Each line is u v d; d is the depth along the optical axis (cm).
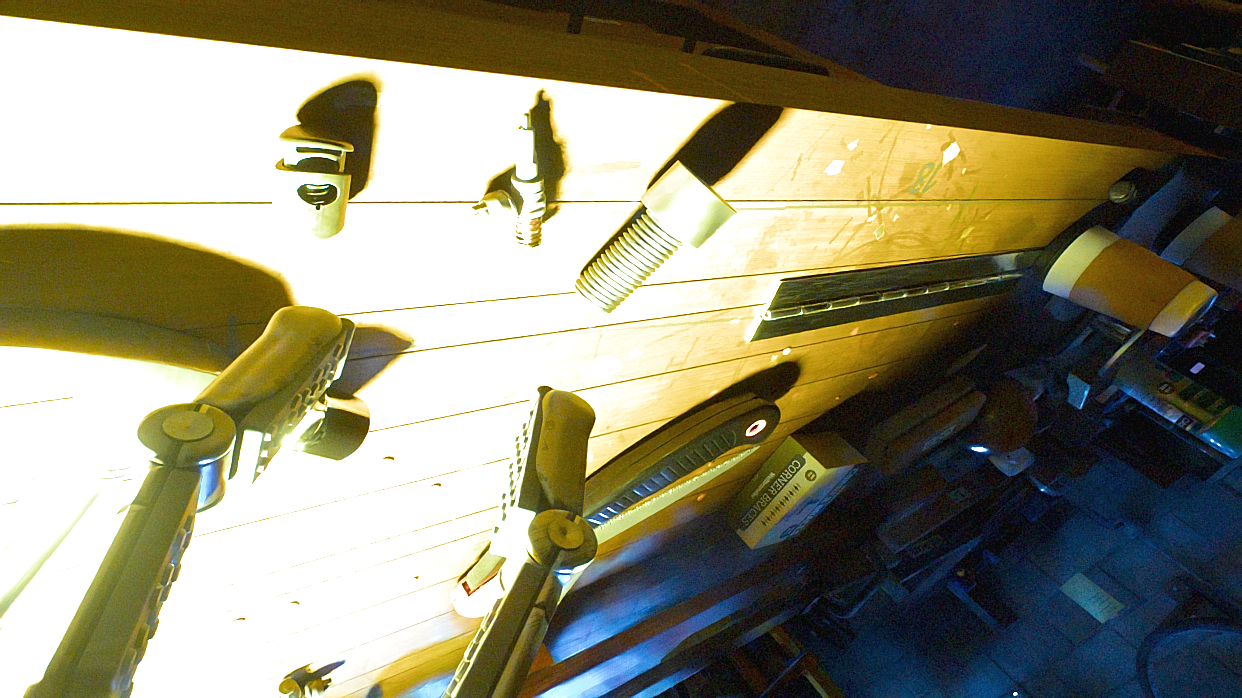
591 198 24.3
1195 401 92.0
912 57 163.5
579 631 56.6
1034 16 178.5
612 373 32.7
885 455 61.2
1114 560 277.1
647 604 61.5
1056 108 220.4
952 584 289.8
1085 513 267.9
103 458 18.3
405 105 18.4
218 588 28.2
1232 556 246.0
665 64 26.9
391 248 21.3
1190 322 48.9
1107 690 287.8
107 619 7.3
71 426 18.0
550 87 20.4
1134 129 61.5
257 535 27.2
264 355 11.2
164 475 8.8
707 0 122.4
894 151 32.5
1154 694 242.2
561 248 25.2
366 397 25.1
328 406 21.9
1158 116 74.3
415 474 29.9
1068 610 294.8
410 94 18.3
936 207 38.7
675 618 52.5
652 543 51.5
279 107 16.8
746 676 386.6
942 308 50.0
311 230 18.0
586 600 52.4
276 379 10.8
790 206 31.1
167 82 15.2
